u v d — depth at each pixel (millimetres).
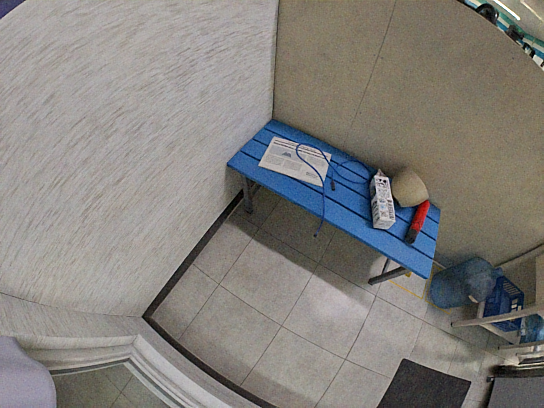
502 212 602
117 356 478
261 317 981
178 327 916
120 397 639
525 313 413
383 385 781
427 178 795
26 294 243
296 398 766
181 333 902
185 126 583
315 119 937
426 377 767
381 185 787
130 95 366
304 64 739
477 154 556
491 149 498
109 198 448
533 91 247
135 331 652
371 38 519
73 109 259
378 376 813
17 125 159
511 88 310
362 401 741
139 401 656
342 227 773
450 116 544
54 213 303
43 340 217
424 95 558
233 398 632
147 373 528
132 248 610
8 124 139
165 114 490
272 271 1106
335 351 898
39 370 111
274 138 977
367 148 891
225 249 1152
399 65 537
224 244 1166
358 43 558
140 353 594
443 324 935
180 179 692
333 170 898
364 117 781
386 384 782
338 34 569
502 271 775
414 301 1024
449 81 462
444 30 352
